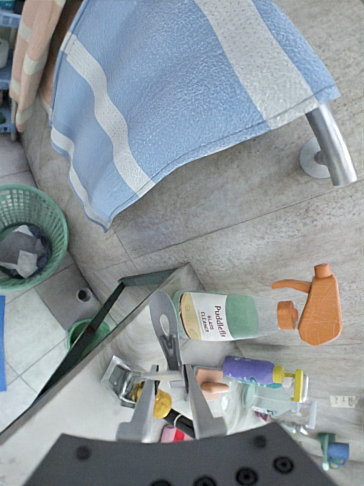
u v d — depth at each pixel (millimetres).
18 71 221
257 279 266
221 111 108
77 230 594
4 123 536
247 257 259
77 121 214
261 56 78
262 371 252
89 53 133
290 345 288
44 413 89
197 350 271
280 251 227
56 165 492
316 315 135
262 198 211
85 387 130
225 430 54
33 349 525
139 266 439
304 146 153
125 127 160
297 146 163
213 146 130
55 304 676
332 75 111
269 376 242
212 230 272
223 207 245
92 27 111
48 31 138
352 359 222
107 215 261
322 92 74
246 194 220
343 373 244
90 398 128
